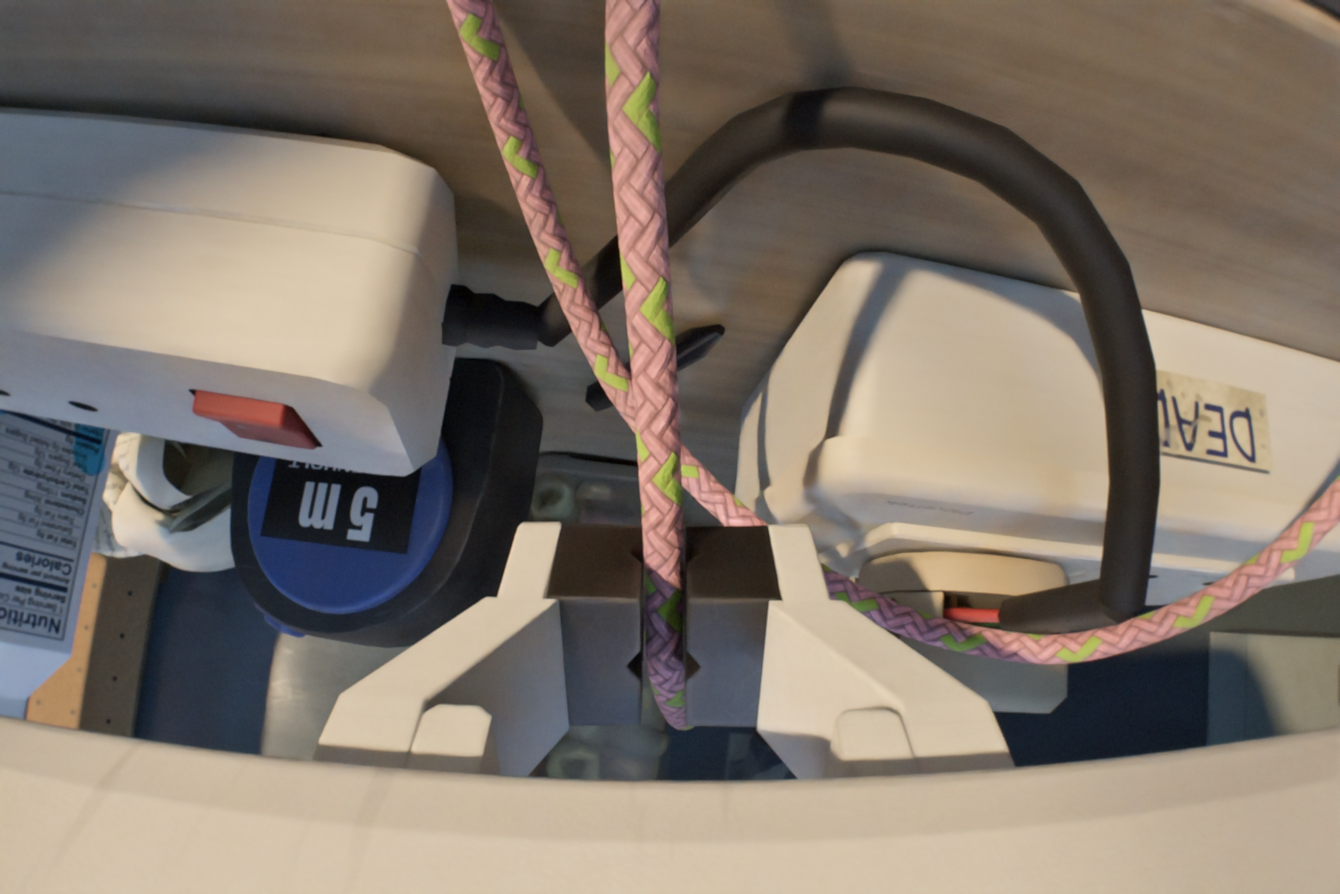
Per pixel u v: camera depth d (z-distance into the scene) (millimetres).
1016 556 135
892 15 78
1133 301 84
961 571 131
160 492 266
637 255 72
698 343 154
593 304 115
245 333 94
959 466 110
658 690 101
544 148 108
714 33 84
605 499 257
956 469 110
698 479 126
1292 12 64
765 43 84
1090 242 82
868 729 64
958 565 131
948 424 115
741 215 119
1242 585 99
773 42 84
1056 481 112
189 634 440
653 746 238
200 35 88
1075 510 112
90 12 83
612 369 118
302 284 97
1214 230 102
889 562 140
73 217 93
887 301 119
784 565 87
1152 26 71
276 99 100
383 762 60
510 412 187
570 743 235
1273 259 105
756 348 166
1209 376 124
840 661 73
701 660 86
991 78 84
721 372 181
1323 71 69
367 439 124
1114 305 84
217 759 51
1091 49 76
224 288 95
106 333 92
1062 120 88
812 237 123
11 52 89
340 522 177
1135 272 117
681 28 84
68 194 94
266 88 98
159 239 95
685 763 454
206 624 442
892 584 137
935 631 121
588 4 82
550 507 254
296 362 96
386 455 133
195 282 94
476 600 191
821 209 115
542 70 93
